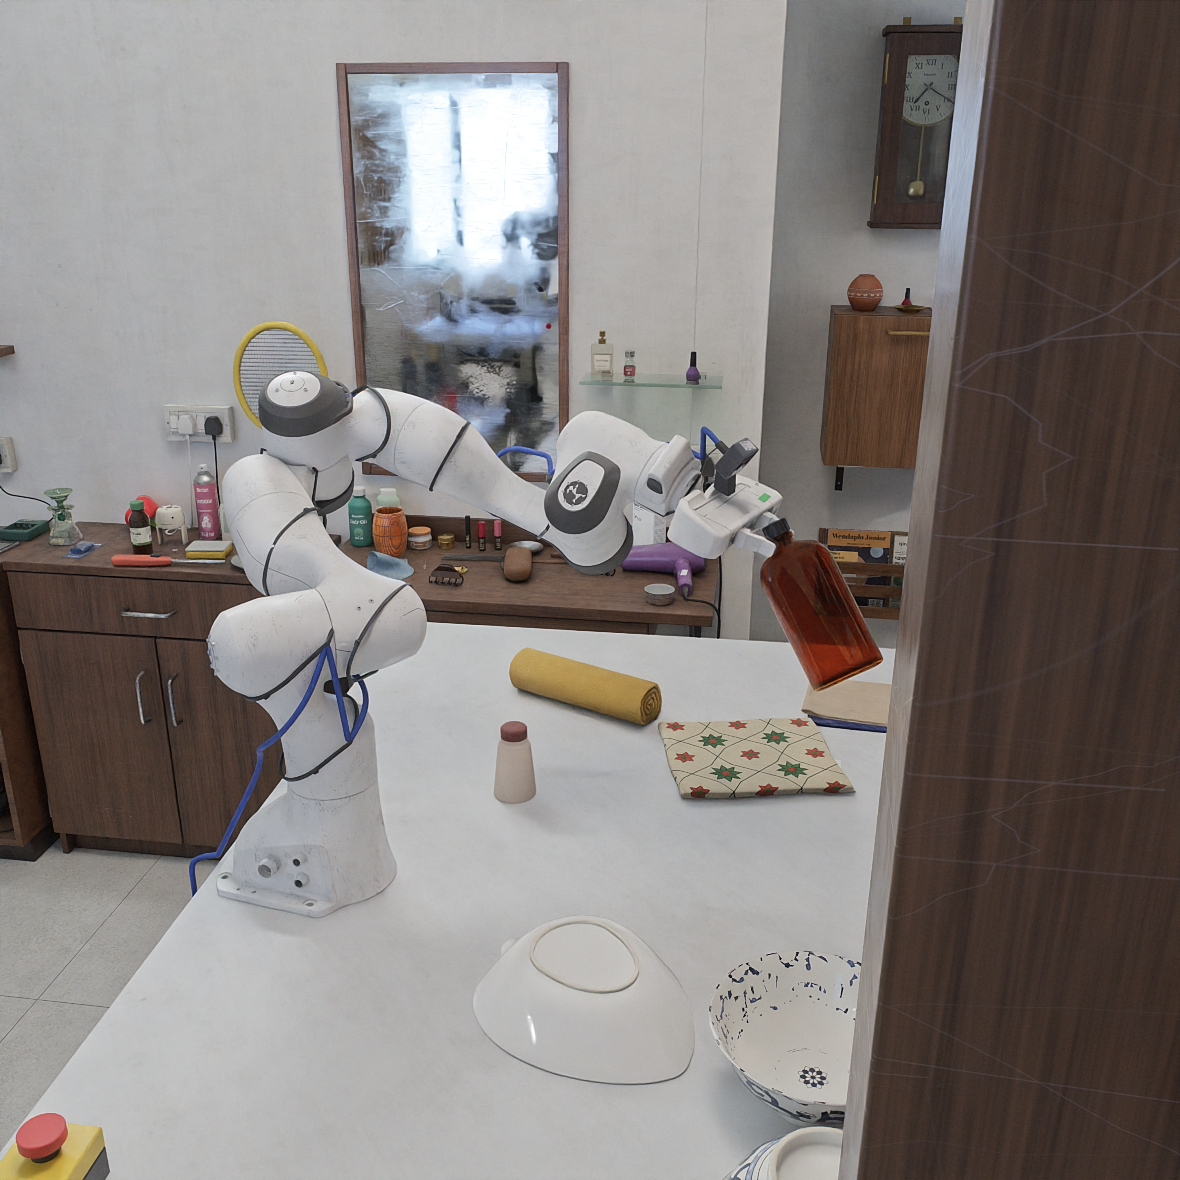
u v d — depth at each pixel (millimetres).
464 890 1451
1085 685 177
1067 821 186
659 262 2513
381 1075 1159
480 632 2235
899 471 3716
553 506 1453
